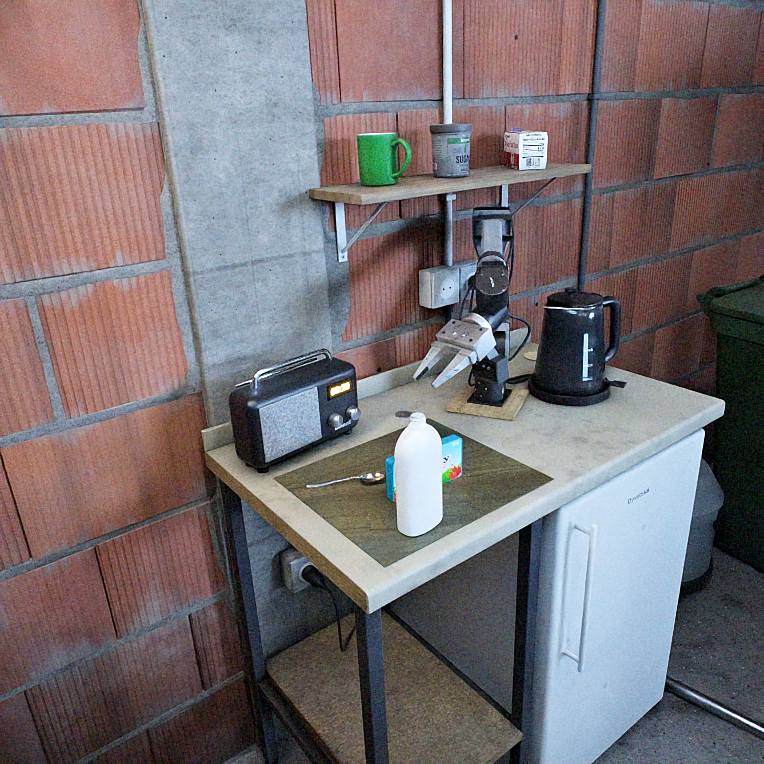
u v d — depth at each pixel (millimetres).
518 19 1544
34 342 1111
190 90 1128
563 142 1755
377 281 1514
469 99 1528
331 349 1462
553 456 1241
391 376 1562
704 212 2283
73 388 1171
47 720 1324
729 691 1797
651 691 1669
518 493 1125
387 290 1539
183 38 1098
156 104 1119
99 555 1290
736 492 2199
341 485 1175
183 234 1193
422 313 1626
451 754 1324
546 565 1237
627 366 2269
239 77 1172
